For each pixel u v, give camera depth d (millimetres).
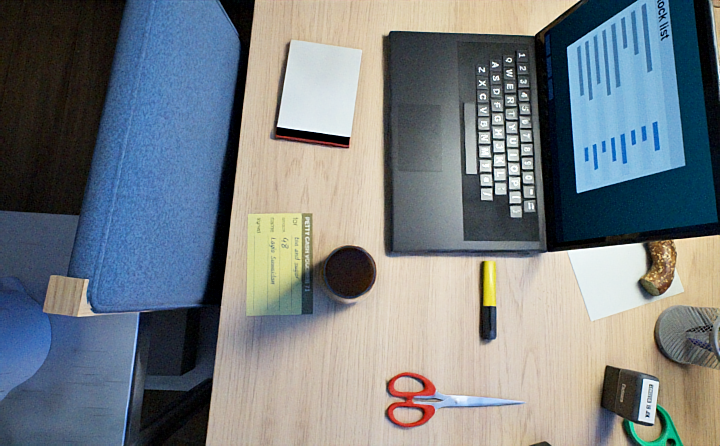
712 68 397
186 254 528
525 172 591
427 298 577
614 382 555
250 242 571
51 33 1353
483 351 572
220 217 620
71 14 1365
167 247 485
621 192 478
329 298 569
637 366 583
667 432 563
